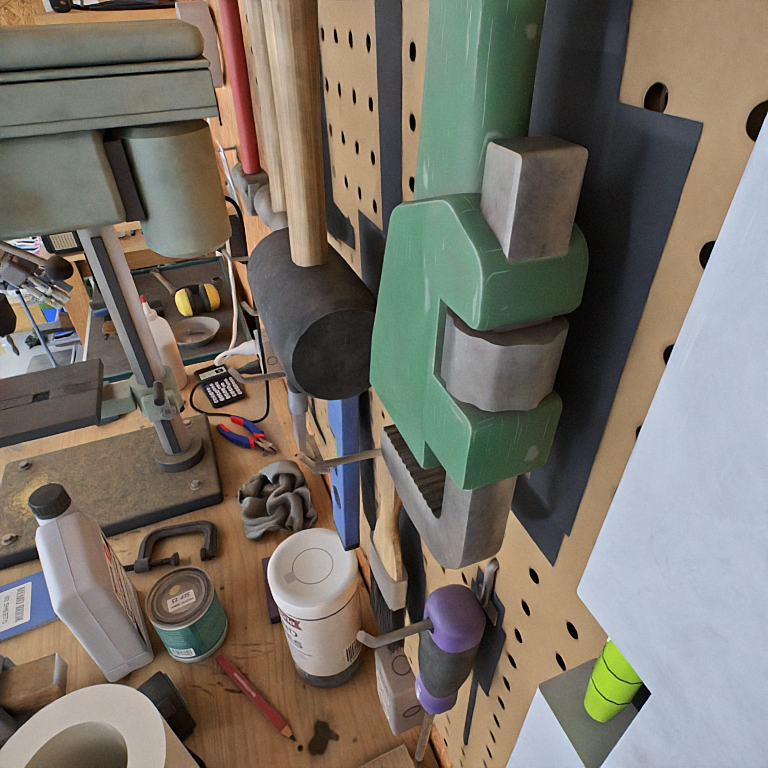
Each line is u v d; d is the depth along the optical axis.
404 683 0.555
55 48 0.545
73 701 0.505
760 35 0.089
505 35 0.105
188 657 0.718
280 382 1.241
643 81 0.113
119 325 0.799
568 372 0.162
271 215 0.365
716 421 0.075
